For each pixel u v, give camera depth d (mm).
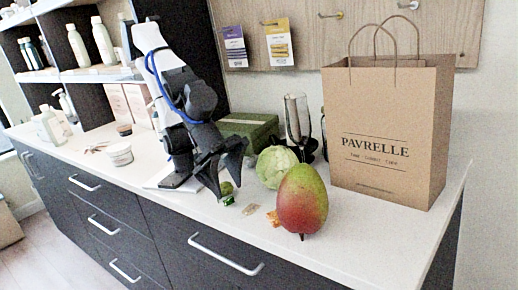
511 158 722
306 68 947
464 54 681
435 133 581
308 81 980
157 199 885
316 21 864
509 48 642
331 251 574
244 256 732
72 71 1362
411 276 496
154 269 1214
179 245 952
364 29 793
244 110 1216
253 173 895
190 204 803
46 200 2095
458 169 739
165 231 975
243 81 1155
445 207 628
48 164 1610
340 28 830
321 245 593
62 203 1799
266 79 1083
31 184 2746
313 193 570
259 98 1140
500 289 870
